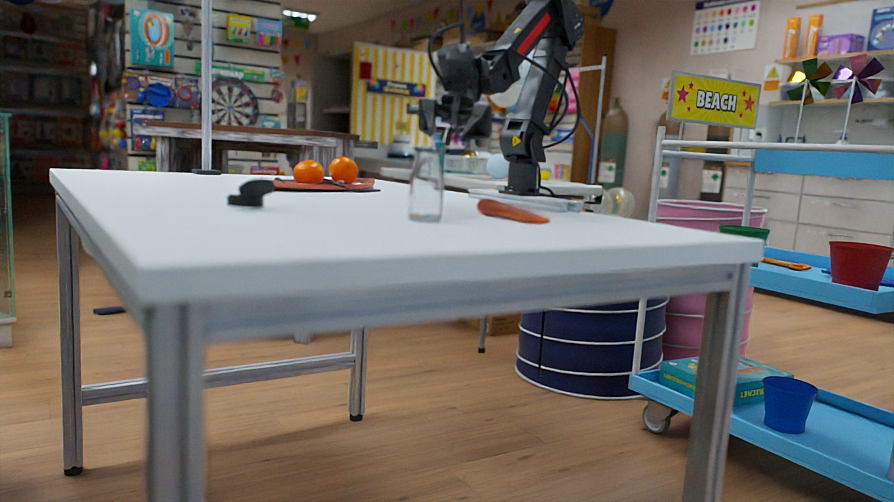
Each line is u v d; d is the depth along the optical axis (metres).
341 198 1.274
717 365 1.010
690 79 2.074
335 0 10.011
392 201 1.278
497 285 0.742
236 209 0.972
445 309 0.709
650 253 0.859
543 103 1.362
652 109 6.208
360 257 0.634
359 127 6.113
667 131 5.696
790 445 1.717
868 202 4.059
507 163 3.007
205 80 1.719
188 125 2.841
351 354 2.093
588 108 6.522
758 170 2.286
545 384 2.525
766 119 5.050
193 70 4.095
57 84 8.371
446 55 1.166
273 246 0.661
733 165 4.875
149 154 4.043
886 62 4.506
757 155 2.287
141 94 3.853
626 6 6.440
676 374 2.144
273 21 4.167
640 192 6.360
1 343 2.612
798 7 4.996
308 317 0.629
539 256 0.756
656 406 2.155
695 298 2.738
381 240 0.748
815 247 4.340
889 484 1.522
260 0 4.246
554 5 1.340
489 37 7.925
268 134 2.771
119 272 0.633
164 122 2.862
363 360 2.106
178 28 4.015
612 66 6.596
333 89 6.977
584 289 0.832
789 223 4.483
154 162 3.916
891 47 4.402
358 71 6.020
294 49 13.100
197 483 0.593
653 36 6.174
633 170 6.425
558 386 2.490
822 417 2.003
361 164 5.939
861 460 1.721
